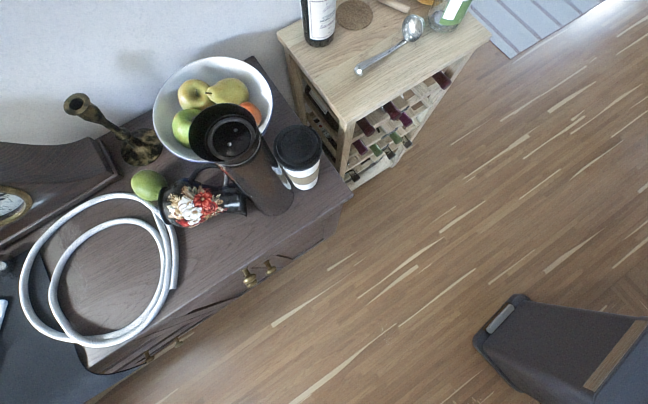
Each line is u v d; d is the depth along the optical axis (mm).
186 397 1218
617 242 1378
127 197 573
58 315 510
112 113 610
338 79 623
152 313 511
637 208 1424
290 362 1250
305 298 1324
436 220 1419
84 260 550
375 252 1378
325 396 1213
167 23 520
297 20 688
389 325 1287
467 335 1272
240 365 1249
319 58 639
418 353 1254
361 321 1293
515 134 1545
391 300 1317
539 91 1618
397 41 649
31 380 488
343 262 1367
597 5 1787
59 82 498
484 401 1201
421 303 1312
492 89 1626
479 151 1520
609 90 1615
